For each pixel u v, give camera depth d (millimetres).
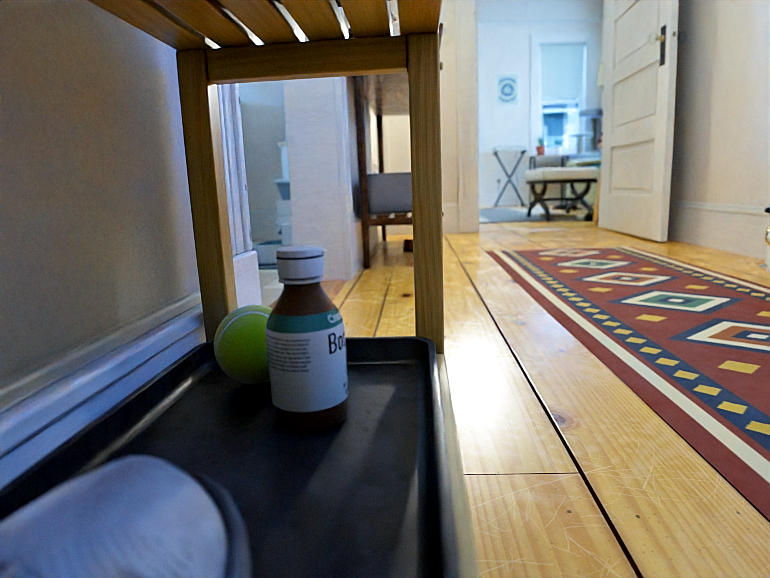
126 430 313
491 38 6356
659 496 434
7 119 275
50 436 283
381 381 395
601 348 827
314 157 1502
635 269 1553
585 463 495
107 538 140
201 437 311
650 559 360
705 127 2040
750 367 710
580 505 429
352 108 1878
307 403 306
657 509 417
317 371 303
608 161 2842
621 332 909
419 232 447
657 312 1038
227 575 159
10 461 252
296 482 259
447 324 1029
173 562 144
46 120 307
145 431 321
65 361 306
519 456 515
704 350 791
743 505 412
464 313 1112
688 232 2185
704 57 2015
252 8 341
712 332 883
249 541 215
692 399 616
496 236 2761
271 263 1968
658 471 473
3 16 269
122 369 351
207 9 337
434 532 208
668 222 2365
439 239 447
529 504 435
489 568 362
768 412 568
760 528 382
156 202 445
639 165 2419
